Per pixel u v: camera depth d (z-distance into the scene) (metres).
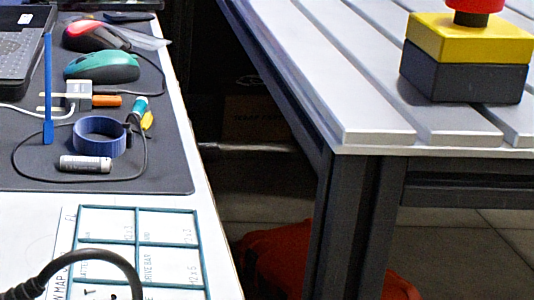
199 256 0.575
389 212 0.554
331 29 0.756
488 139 0.517
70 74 0.931
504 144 0.525
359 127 0.525
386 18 0.794
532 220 2.040
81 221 0.624
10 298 0.250
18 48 0.984
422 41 0.584
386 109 0.556
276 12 0.819
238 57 2.639
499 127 0.537
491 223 2.026
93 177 0.699
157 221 0.624
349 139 0.524
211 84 2.682
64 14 1.249
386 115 0.545
